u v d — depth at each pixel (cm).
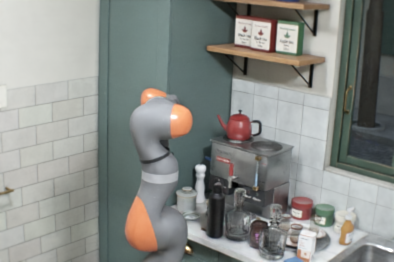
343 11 277.5
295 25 277.1
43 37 285.5
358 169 289.0
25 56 280.1
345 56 282.5
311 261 254.1
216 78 312.5
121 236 330.7
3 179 285.6
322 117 290.3
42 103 293.9
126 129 311.3
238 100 322.1
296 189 308.1
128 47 299.3
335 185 292.4
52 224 315.3
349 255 261.7
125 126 311.4
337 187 291.8
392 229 275.9
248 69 315.1
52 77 295.0
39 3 279.1
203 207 306.6
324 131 291.0
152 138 216.9
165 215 226.7
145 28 289.1
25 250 304.9
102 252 343.9
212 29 301.5
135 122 215.8
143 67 294.8
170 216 227.3
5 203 289.4
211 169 302.7
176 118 215.5
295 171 306.5
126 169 317.2
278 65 302.4
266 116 312.1
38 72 287.9
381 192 276.5
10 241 296.3
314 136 295.3
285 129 305.8
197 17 291.0
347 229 267.6
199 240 273.4
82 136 318.4
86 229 335.0
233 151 291.2
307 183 303.0
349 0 275.3
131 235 224.2
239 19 296.3
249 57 283.5
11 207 292.7
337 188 291.9
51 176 308.2
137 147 219.2
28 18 276.4
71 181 319.3
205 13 294.8
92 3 303.4
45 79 292.1
